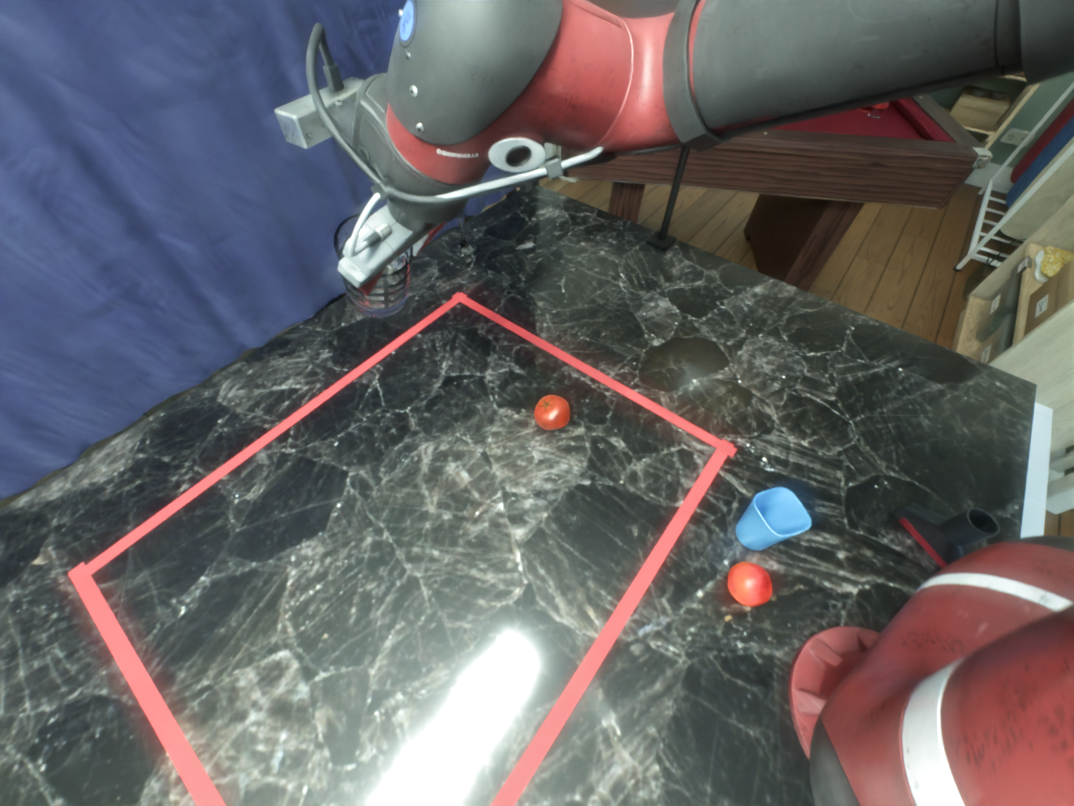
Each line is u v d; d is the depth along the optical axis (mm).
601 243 1100
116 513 663
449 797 464
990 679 138
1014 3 148
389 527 648
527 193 1258
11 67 475
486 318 930
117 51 532
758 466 708
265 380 827
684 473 701
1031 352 1302
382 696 520
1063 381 1296
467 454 725
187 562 618
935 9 162
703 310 942
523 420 766
